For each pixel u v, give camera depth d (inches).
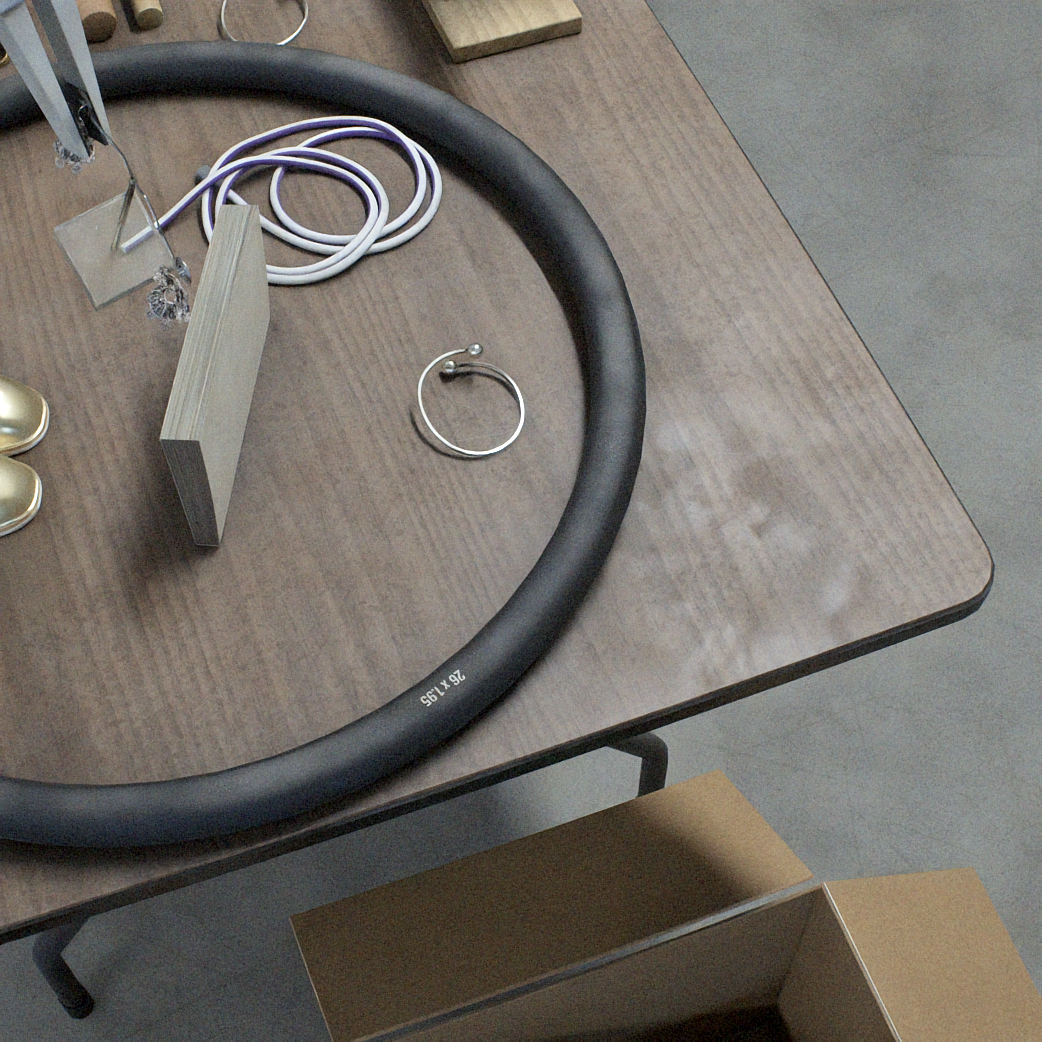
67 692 39.68
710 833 57.28
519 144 47.23
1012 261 85.23
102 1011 65.07
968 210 87.09
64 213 47.79
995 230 86.36
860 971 52.46
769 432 43.50
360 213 47.61
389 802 38.20
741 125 90.37
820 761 70.65
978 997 54.39
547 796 69.97
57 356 45.03
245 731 39.14
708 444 43.31
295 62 49.14
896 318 83.23
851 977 53.51
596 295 44.28
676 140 49.05
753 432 43.50
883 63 93.04
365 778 37.62
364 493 42.61
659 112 49.67
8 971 65.91
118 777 38.52
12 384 43.34
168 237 47.23
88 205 47.94
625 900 54.89
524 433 43.54
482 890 57.08
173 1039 64.49
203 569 41.47
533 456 43.16
